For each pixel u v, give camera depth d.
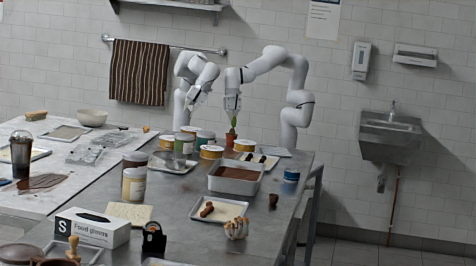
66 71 5.685
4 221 2.762
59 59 5.677
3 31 5.712
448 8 5.140
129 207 2.878
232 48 5.444
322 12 5.290
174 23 5.480
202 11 5.431
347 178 5.480
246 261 2.511
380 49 5.272
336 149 5.454
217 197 3.146
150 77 5.486
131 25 5.536
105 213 2.784
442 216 5.414
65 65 5.677
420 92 5.280
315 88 5.399
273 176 3.541
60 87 5.716
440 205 5.402
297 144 5.495
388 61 5.278
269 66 4.116
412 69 5.260
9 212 2.754
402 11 5.198
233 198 3.156
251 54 5.430
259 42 5.404
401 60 5.133
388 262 5.205
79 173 3.258
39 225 2.612
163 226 2.747
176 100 4.572
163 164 3.439
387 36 5.247
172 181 3.295
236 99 3.998
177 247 2.566
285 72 5.413
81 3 5.568
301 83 4.300
